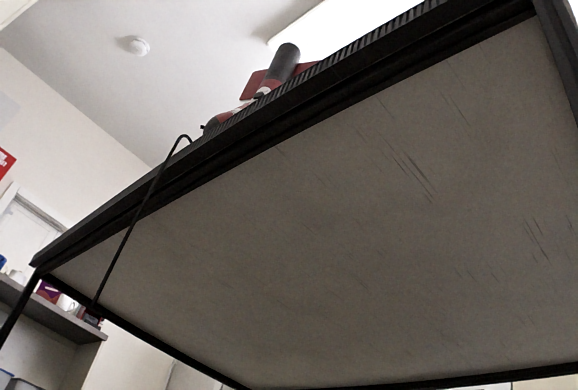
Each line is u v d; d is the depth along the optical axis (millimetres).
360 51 647
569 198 798
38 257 1517
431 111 726
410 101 721
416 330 1342
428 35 619
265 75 1305
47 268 1565
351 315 1346
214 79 2777
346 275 1174
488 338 1297
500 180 806
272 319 1488
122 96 3044
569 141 700
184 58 2690
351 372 1740
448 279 1093
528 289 1056
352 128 794
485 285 1080
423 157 808
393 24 631
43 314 2387
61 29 2672
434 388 1633
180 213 1117
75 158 3117
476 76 655
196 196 1048
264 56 2571
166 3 2404
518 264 988
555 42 425
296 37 2429
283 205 1004
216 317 1584
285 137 800
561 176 762
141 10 2467
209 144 871
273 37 2424
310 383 1958
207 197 1041
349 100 708
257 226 1088
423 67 631
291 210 1012
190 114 3054
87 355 2494
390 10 2184
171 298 1546
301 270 1202
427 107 722
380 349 1505
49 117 3040
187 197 1058
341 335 1475
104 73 2906
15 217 2733
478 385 1527
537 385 1488
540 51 595
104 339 2451
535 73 624
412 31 602
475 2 547
